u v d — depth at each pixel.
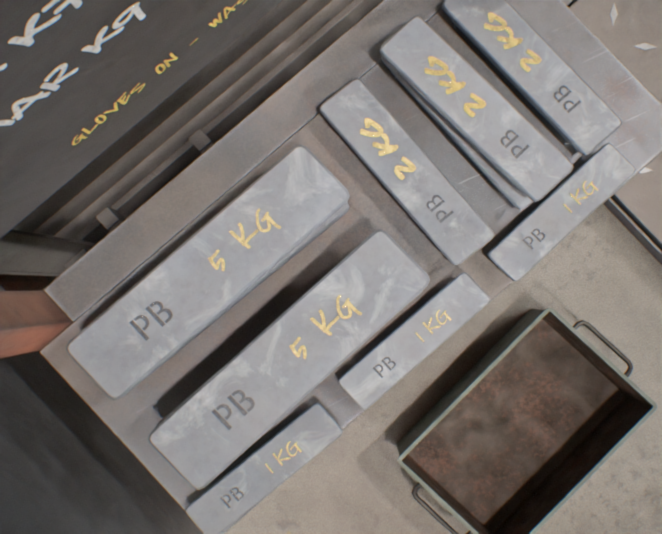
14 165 0.439
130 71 0.445
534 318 1.226
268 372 0.665
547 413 1.299
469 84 0.700
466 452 1.296
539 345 1.305
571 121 0.730
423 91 0.700
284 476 0.720
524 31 0.734
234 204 0.671
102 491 0.832
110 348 0.665
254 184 0.672
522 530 1.204
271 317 0.752
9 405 0.810
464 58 0.765
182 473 0.660
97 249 0.755
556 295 1.313
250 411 0.663
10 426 0.778
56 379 0.959
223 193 0.758
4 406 0.799
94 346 0.665
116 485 0.871
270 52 1.152
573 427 1.298
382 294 0.668
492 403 1.300
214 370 0.749
